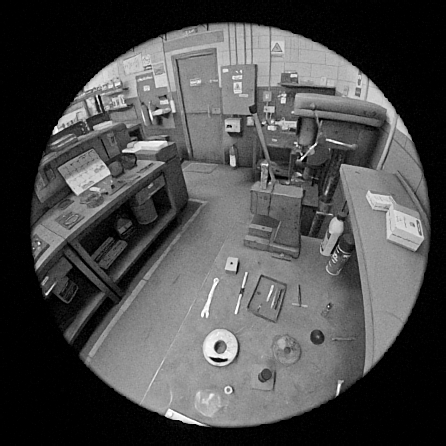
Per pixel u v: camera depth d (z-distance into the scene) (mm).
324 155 1361
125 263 1693
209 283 777
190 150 3889
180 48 2548
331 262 747
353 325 599
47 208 1314
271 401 455
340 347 550
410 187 502
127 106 3614
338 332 589
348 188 495
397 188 488
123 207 2175
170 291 1690
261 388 466
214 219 2461
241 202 2730
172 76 2935
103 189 1491
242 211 2561
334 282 740
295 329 614
